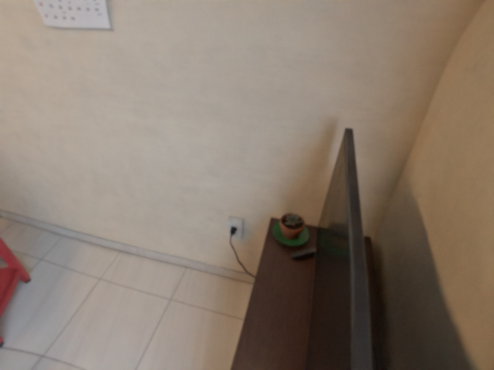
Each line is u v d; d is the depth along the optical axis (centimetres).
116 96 111.9
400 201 96.4
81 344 133.2
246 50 89.0
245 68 92.4
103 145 129.8
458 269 55.2
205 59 94.1
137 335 138.6
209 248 155.0
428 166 78.7
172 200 139.8
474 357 48.8
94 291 156.9
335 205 69.3
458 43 72.8
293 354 76.2
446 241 61.8
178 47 94.0
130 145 125.5
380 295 97.6
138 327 141.9
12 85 122.7
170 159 124.2
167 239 160.3
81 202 161.2
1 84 124.0
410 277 76.9
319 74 87.6
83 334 137.2
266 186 119.1
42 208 177.3
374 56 80.4
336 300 47.9
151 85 105.1
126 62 102.0
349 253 45.3
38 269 166.2
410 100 84.8
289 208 123.0
